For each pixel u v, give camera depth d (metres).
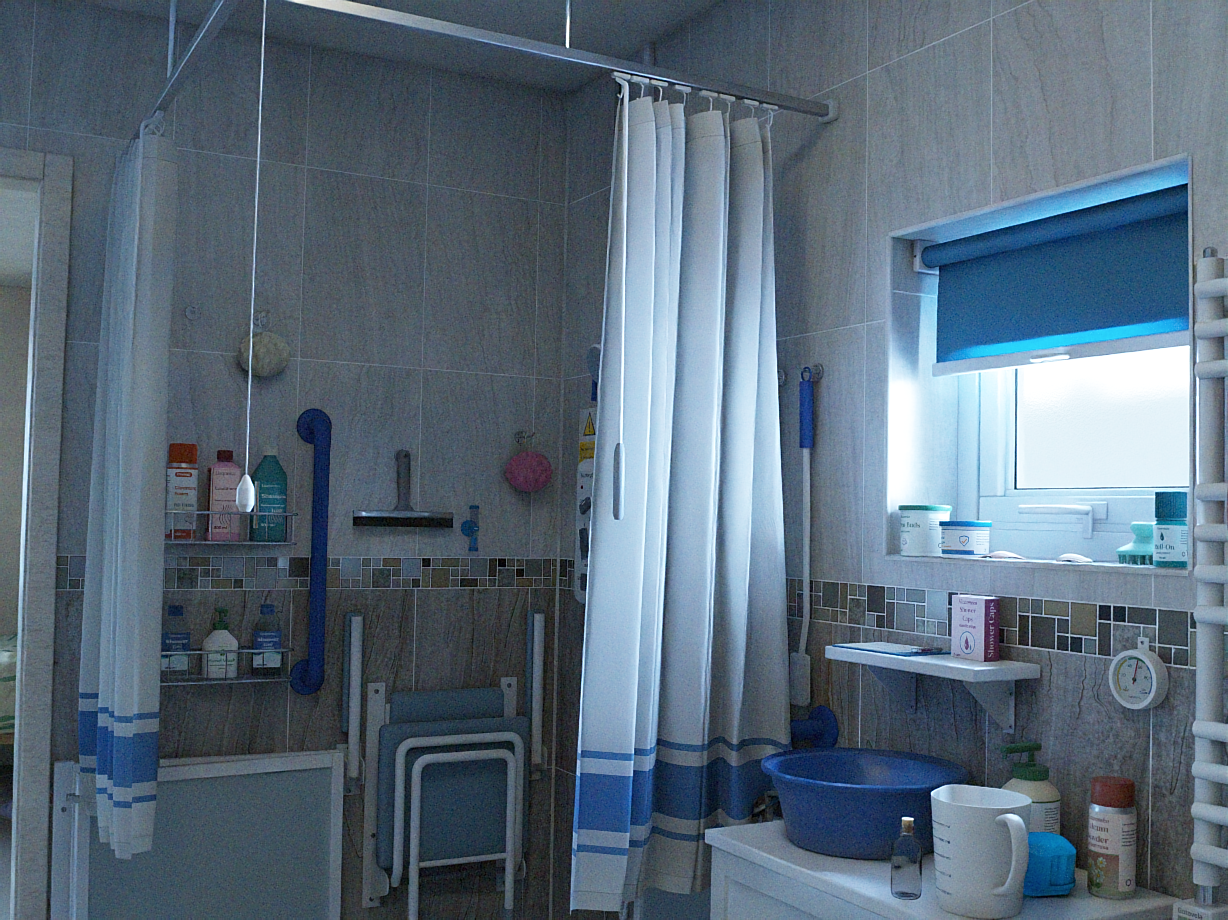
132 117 2.813
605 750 2.070
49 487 2.699
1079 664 1.824
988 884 1.558
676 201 2.167
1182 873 1.659
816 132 2.414
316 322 3.002
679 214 2.160
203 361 2.875
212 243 2.891
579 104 3.290
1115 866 1.651
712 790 2.203
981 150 2.034
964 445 2.265
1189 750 1.659
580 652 3.166
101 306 2.772
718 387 2.193
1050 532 2.086
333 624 3.002
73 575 2.730
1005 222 2.091
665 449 2.145
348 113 3.053
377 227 3.080
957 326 2.188
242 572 2.904
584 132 3.259
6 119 2.688
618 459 2.086
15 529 6.394
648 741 2.114
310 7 1.896
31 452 2.687
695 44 2.806
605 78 3.170
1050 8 1.916
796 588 2.414
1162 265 1.828
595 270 3.176
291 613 2.956
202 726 2.851
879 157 2.252
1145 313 1.850
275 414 2.950
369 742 3.029
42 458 2.694
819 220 2.396
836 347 2.338
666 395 2.153
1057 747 1.852
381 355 3.077
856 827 1.824
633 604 2.081
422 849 2.978
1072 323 1.968
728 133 2.212
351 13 1.920
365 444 3.052
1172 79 1.721
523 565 3.242
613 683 2.076
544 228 3.296
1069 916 1.577
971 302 2.160
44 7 2.729
